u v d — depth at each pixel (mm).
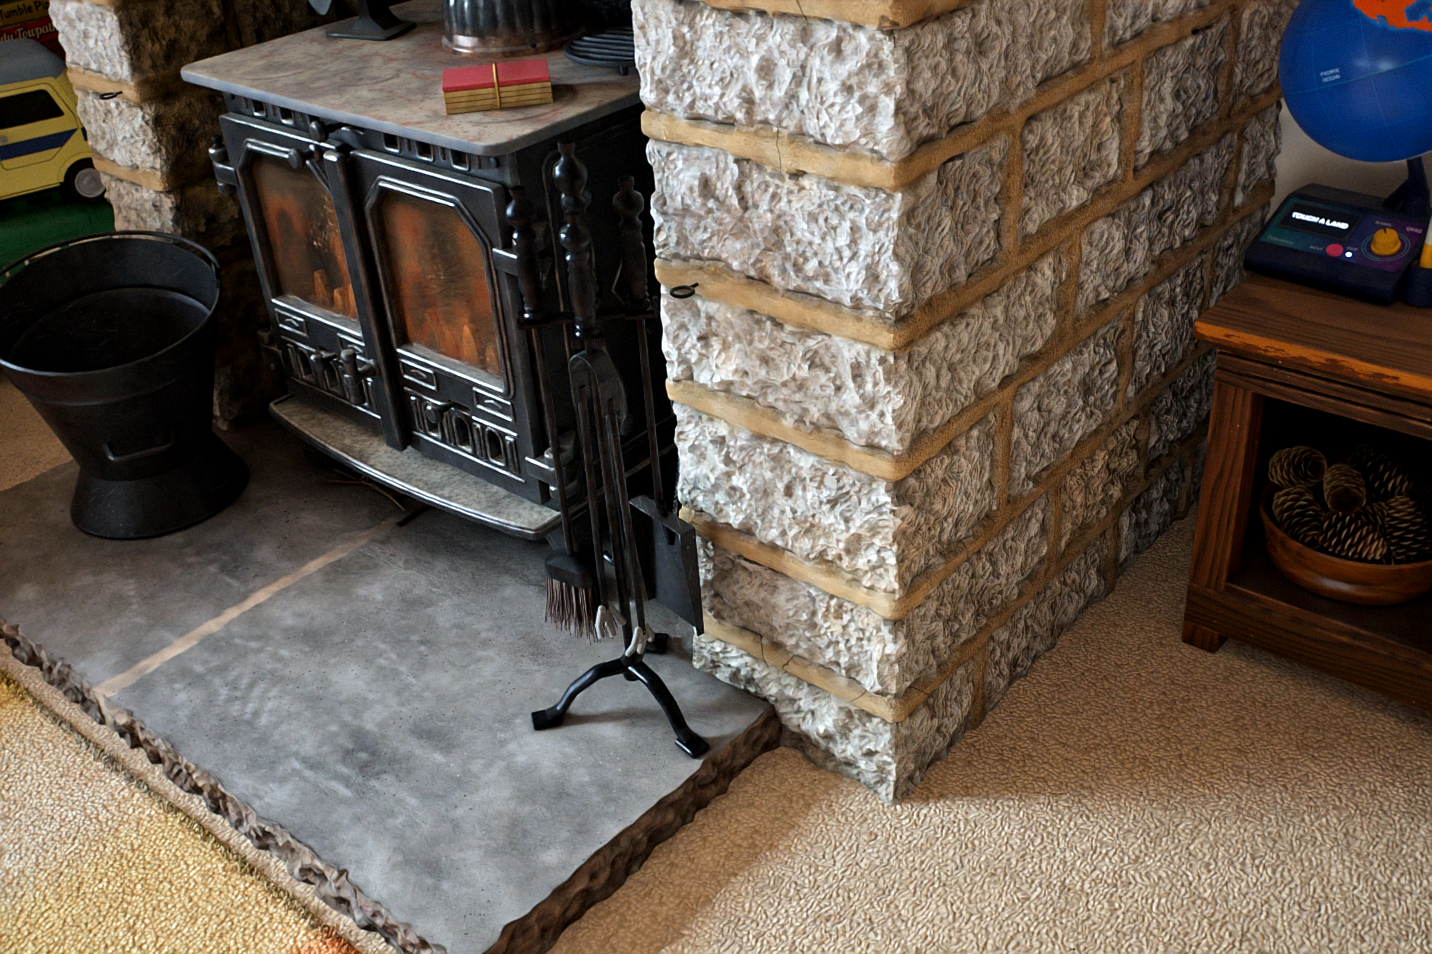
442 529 2016
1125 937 1411
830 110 1214
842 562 1472
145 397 1938
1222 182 1780
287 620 1856
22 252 2571
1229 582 1708
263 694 1731
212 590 1928
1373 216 1611
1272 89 1796
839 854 1528
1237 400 1590
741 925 1455
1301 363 1496
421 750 1626
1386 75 1450
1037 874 1487
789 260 1333
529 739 1629
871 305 1293
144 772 1712
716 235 1385
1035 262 1454
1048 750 1643
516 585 1890
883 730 1546
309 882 1538
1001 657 1695
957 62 1223
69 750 1743
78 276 2125
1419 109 1461
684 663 1729
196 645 1824
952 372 1394
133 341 2164
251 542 2023
